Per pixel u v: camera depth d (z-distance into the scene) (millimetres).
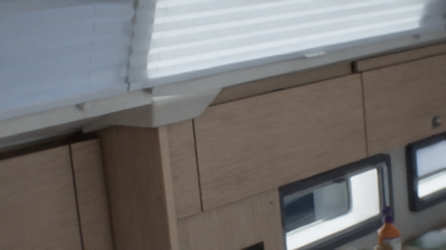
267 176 2207
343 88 2400
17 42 1501
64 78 1611
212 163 2073
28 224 1988
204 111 2048
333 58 2153
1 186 1936
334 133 2382
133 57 1701
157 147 1961
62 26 1548
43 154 2007
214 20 1796
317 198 3490
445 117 2761
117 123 1952
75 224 2077
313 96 2315
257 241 2219
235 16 1834
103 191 2129
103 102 1714
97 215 2120
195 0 1738
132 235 2094
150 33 1691
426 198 3440
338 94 2386
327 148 2365
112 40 1643
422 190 3565
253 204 2202
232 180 2122
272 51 1963
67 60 1592
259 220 2220
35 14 1498
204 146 2053
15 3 1466
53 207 2032
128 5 1634
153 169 1986
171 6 1708
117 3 1609
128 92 1748
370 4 2137
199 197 2050
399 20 2243
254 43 1908
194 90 1870
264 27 1909
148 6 1663
